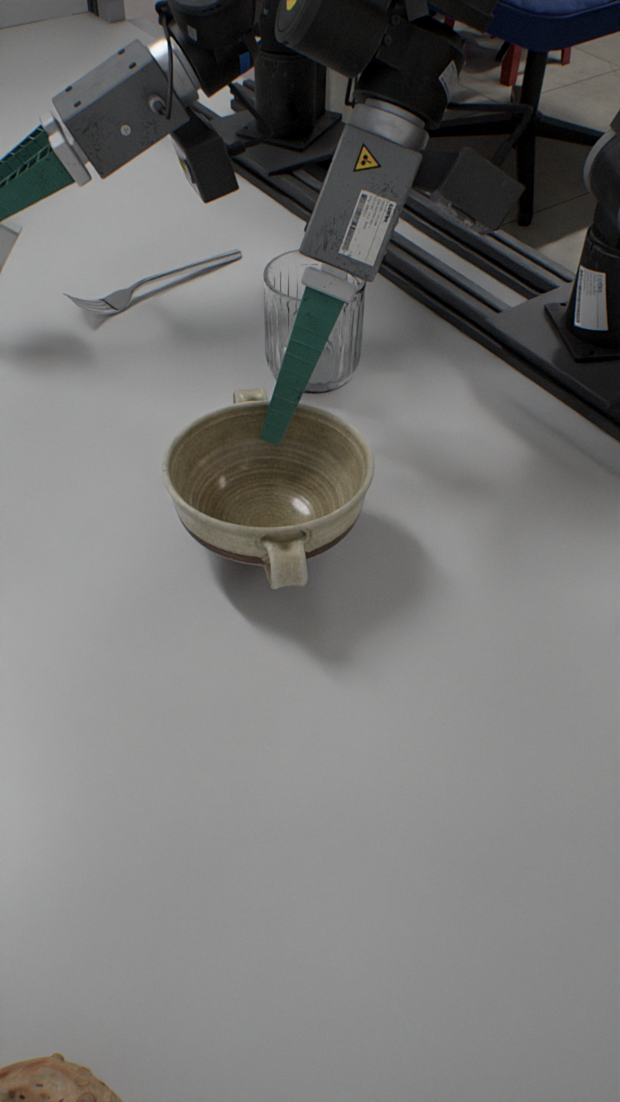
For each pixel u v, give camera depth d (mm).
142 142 752
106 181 1038
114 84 721
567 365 768
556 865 517
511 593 649
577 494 718
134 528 682
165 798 538
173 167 1065
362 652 612
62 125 771
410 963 480
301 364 648
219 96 1199
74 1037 453
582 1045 456
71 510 692
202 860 514
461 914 497
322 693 589
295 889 504
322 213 619
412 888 506
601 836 529
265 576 654
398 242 908
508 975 477
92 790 540
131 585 645
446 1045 454
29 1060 425
